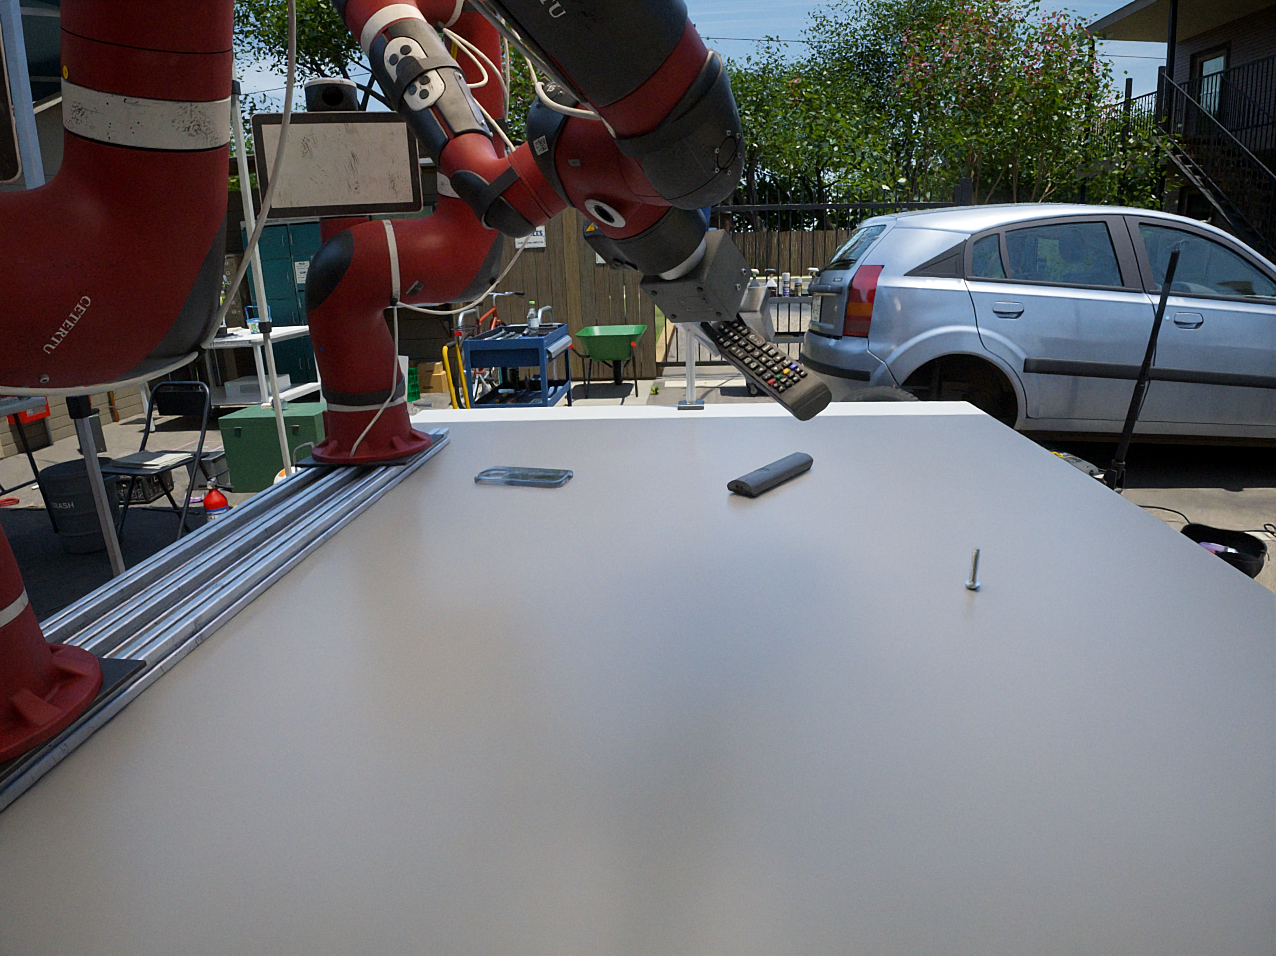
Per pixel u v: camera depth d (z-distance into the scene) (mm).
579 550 953
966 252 3766
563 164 576
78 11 407
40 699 541
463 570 905
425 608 810
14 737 511
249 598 830
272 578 878
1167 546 885
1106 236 4836
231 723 610
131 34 415
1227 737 532
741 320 855
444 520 1079
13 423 5730
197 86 454
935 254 3787
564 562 918
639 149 469
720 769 541
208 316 548
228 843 477
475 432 1608
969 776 517
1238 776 490
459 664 695
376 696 647
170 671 692
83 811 504
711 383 7468
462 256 1188
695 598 810
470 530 1036
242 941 403
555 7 383
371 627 771
